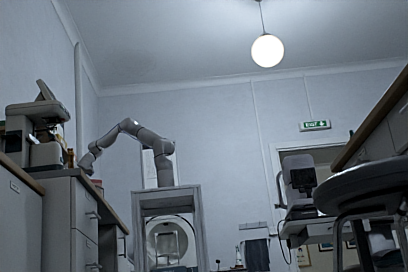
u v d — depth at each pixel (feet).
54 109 7.563
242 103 20.277
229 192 18.979
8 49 10.581
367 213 3.458
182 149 19.605
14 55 10.904
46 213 6.701
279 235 11.185
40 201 6.605
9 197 5.545
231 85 20.567
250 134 19.800
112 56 18.197
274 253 18.177
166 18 16.376
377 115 4.846
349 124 19.910
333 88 20.470
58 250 6.531
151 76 19.864
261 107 20.206
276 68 20.347
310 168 10.856
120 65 18.839
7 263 5.336
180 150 19.591
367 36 18.835
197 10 16.150
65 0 15.078
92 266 7.425
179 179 19.132
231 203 18.829
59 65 14.720
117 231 9.991
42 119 7.714
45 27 13.686
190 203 9.469
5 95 10.089
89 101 18.662
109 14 15.890
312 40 18.640
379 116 4.876
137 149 19.623
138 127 10.445
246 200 18.865
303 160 11.088
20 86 11.049
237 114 20.108
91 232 7.562
